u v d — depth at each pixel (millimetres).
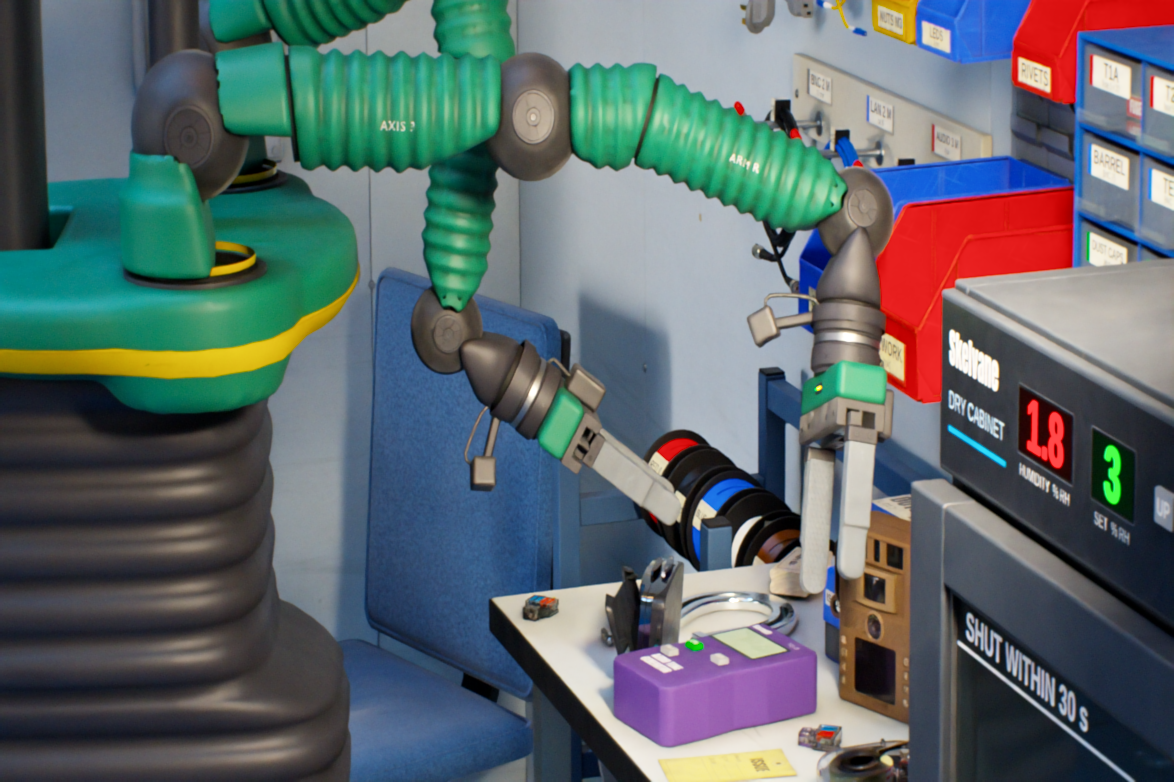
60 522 3001
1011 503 2165
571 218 4878
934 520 2238
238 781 3074
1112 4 2884
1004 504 2176
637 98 2901
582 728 3003
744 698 2927
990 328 2180
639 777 2846
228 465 3035
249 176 3272
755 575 3348
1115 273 2272
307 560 5123
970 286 2244
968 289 2243
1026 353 2128
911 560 2282
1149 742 1960
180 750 3068
